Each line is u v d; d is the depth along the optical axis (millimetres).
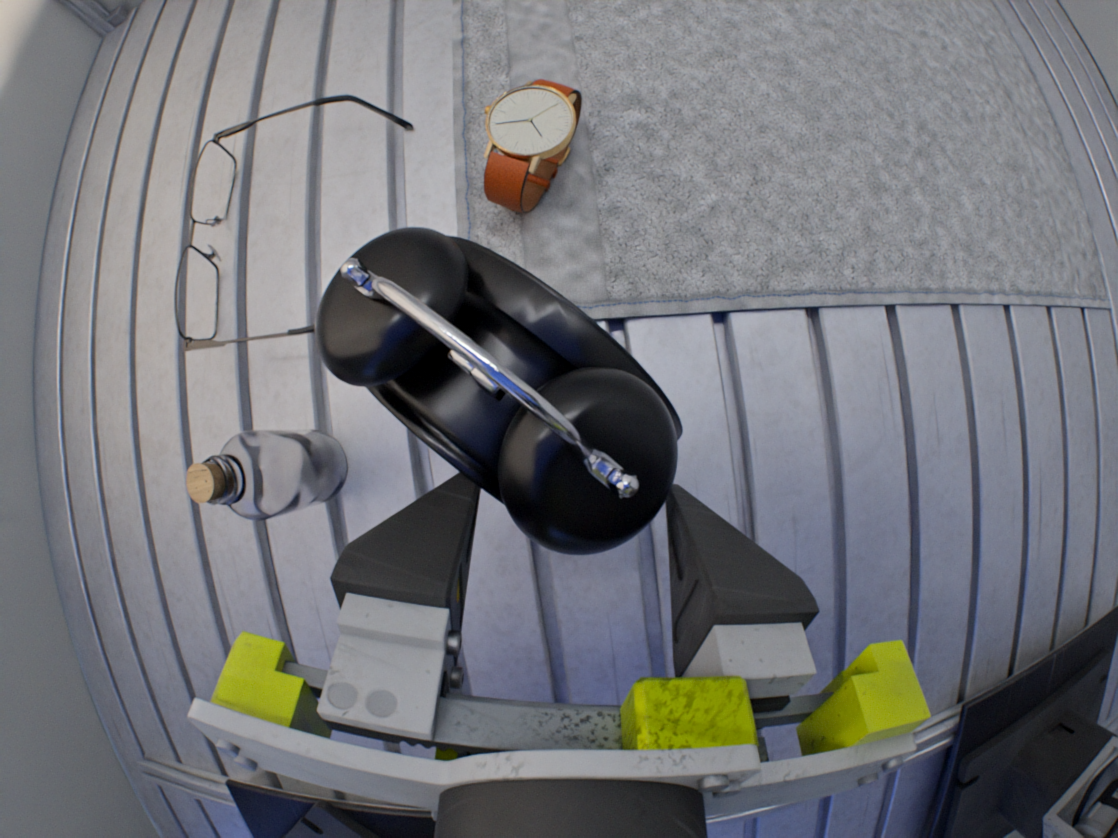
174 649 265
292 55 272
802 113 250
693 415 253
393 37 275
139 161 276
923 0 248
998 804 196
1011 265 241
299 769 82
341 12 271
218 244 269
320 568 259
